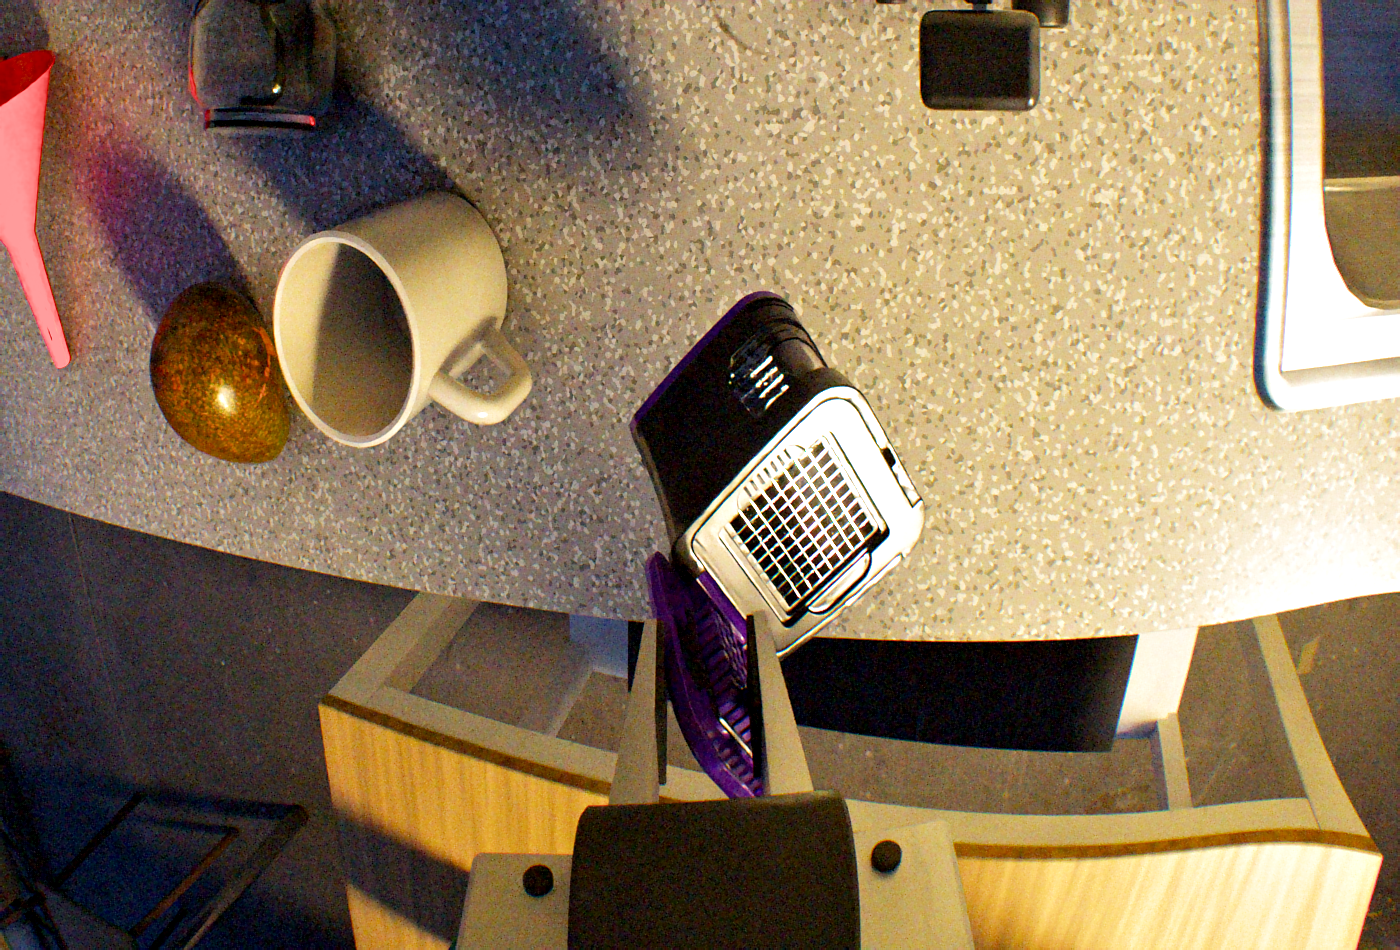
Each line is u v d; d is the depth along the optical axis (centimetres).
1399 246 35.8
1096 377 38.6
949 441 41.7
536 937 15.9
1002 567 41.5
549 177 47.5
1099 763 125.6
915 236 41.1
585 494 49.4
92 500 66.1
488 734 79.2
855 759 142.2
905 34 39.9
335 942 200.5
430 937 82.6
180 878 222.7
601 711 159.2
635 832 15.4
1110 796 125.2
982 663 107.2
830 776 144.4
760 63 42.6
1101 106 37.0
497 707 167.7
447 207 47.4
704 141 44.2
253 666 191.9
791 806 15.4
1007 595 41.5
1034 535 40.6
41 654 229.4
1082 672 102.1
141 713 213.2
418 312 40.7
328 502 56.4
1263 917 50.3
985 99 24.3
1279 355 34.3
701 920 13.8
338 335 47.3
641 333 46.9
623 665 138.6
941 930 14.2
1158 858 54.0
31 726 241.4
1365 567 32.9
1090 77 37.0
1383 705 102.3
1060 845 59.2
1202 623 37.4
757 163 43.4
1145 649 107.4
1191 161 35.6
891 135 40.8
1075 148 37.7
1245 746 113.9
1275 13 32.5
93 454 65.1
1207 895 52.3
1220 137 34.8
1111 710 100.9
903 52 40.1
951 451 41.7
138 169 58.6
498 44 47.5
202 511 61.1
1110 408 38.5
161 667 205.7
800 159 42.6
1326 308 33.0
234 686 195.8
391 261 40.8
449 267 44.0
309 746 189.5
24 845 252.8
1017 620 41.5
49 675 229.7
